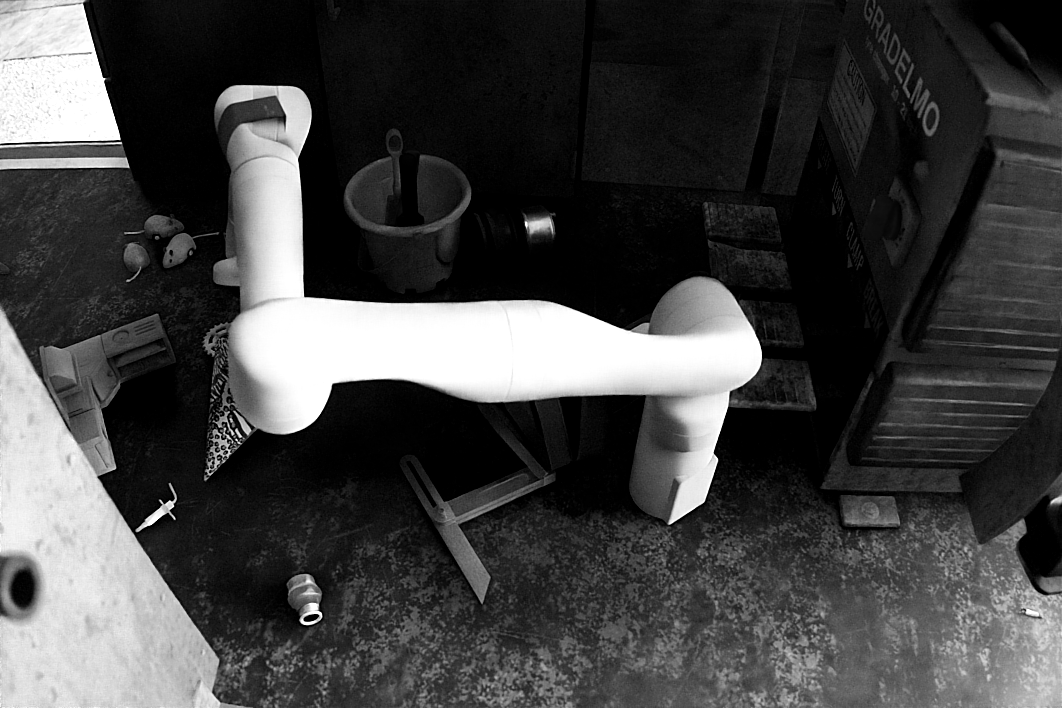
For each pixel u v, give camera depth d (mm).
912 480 1032
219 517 1027
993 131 659
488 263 1298
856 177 977
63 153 1824
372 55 1238
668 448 944
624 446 1120
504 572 991
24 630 496
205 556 989
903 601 963
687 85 1351
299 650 913
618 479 1084
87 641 585
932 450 930
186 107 1317
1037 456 771
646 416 951
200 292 1300
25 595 371
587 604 965
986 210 683
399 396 1169
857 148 974
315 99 1299
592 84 1363
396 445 1113
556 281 1331
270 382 668
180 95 1300
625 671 909
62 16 3225
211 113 1324
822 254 1312
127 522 1014
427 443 1116
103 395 1129
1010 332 784
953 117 710
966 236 706
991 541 1017
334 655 912
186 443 1102
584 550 1014
